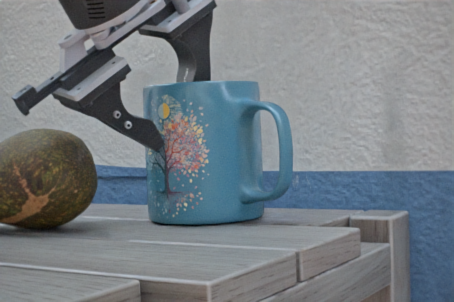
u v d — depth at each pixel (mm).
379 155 601
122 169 736
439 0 568
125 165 736
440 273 581
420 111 581
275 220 555
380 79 597
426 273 587
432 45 573
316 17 622
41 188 532
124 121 520
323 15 619
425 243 586
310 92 629
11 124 816
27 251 460
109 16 483
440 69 571
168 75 703
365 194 610
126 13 485
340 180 620
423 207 585
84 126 761
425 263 587
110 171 744
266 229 516
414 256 591
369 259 517
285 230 507
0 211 539
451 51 566
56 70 776
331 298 464
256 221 560
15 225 552
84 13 483
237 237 485
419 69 580
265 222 552
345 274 482
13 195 532
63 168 536
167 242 480
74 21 494
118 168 738
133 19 494
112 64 498
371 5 597
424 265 587
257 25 651
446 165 573
